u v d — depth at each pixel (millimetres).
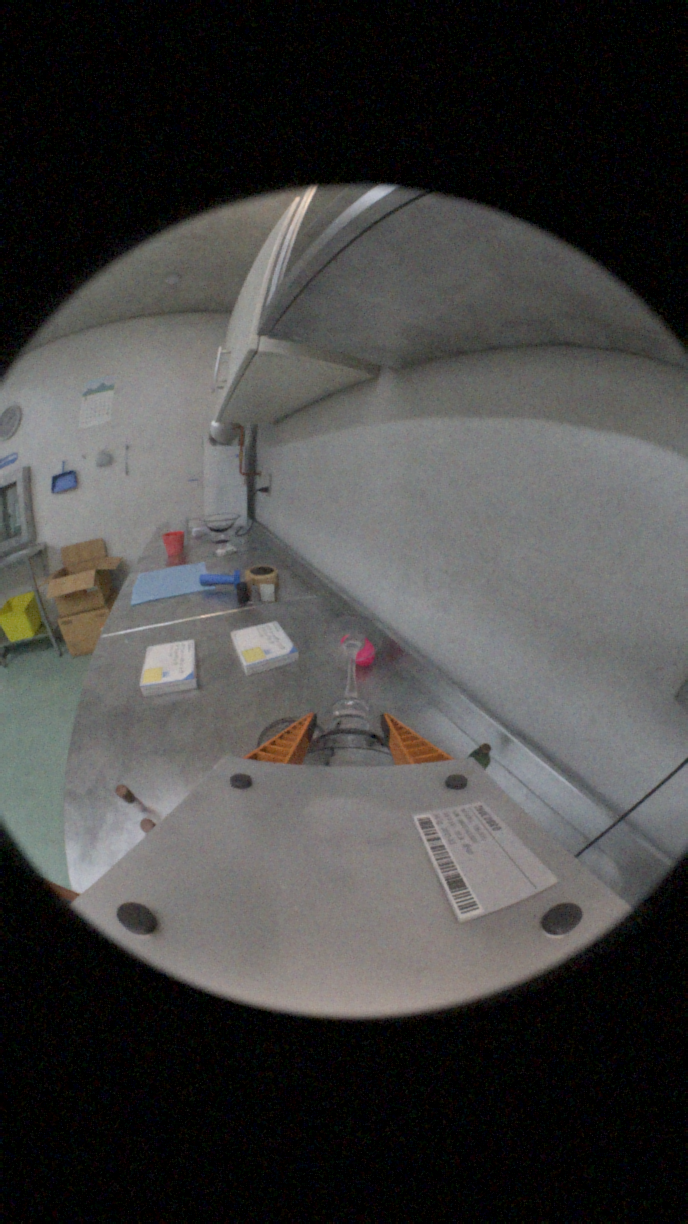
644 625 190
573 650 281
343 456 675
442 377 357
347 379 520
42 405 638
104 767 227
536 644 332
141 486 1555
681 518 127
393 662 537
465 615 442
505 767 322
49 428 801
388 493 555
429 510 469
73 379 729
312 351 389
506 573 362
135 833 167
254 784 57
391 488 544
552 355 190
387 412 497
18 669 951
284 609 712
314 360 407
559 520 274
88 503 1326
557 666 304
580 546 256
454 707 408
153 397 1269
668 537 149
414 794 55
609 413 166
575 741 273
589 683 260
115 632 509
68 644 1285
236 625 618
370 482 600
